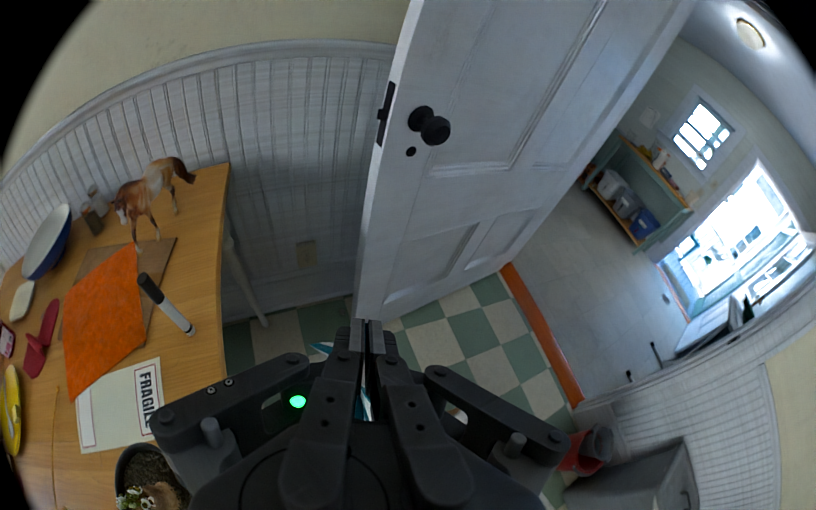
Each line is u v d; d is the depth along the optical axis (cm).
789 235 95.0
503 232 112.9
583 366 143.5
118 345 21.7
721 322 142.1
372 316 104.2
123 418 18.1
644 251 268.9
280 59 34.6
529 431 7.3
